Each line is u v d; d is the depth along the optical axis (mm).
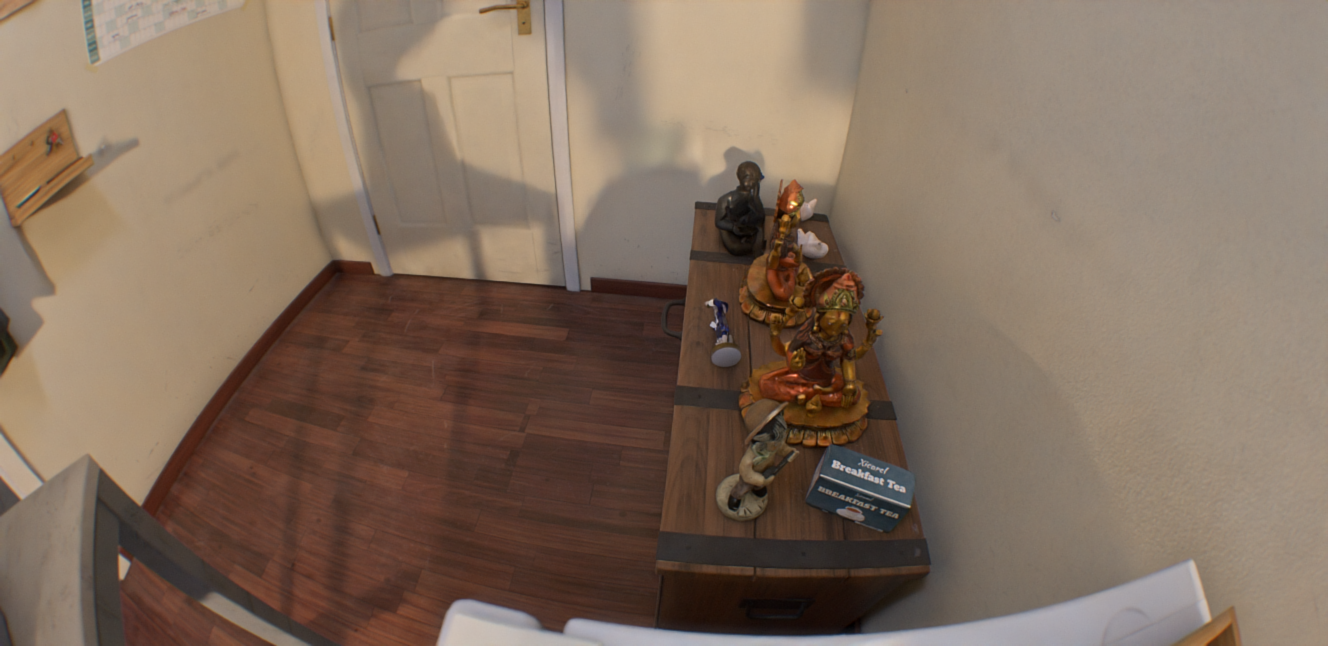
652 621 888
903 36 851
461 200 1594
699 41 1185
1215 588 134
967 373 619
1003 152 534
